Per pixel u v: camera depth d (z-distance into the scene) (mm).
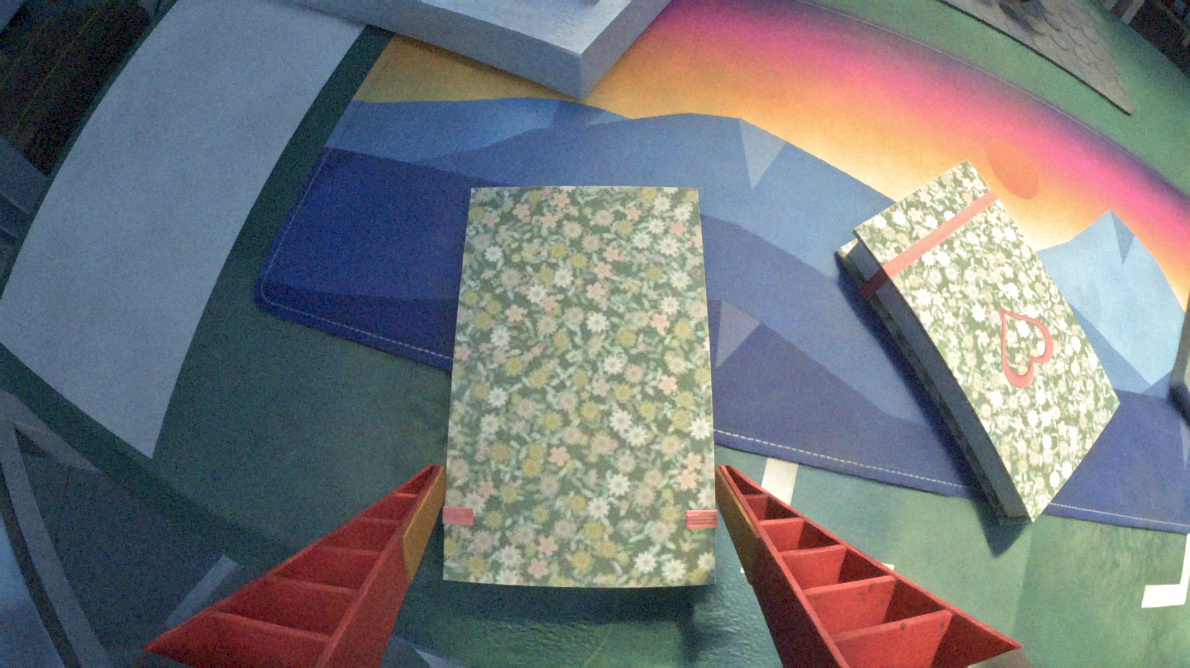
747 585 178
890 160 234
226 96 253
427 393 201
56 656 150
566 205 199
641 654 170
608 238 194
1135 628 154
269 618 97
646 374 178
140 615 800
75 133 259
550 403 175
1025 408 173
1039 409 172
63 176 244
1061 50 278
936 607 89
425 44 258
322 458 192
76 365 201
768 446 192
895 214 199
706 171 230
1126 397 194
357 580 115
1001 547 177
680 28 260
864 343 205
